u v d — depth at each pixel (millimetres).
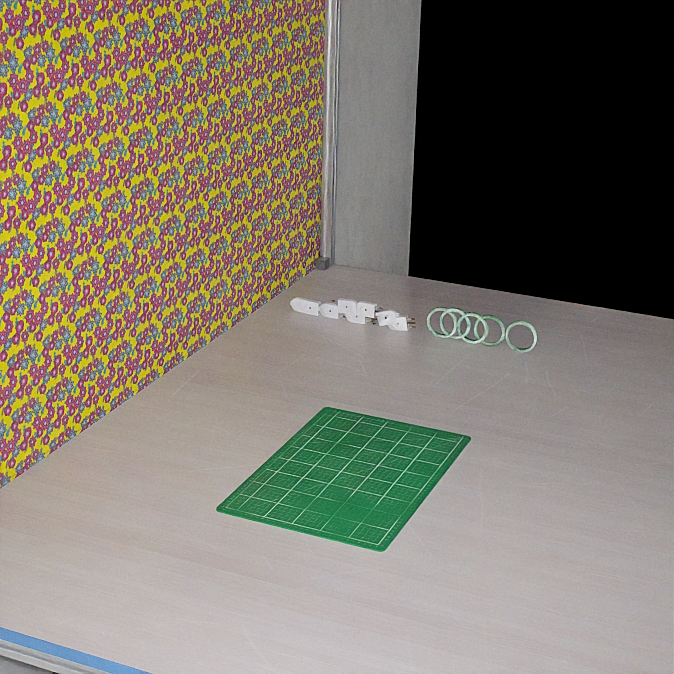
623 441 2409
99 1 2208
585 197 4150
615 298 4222
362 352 2779
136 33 2332
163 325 2608
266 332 2873
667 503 2193
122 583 1926
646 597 1925
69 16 2137
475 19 4104
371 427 2431
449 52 4175
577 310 3050
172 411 2483
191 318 2714
